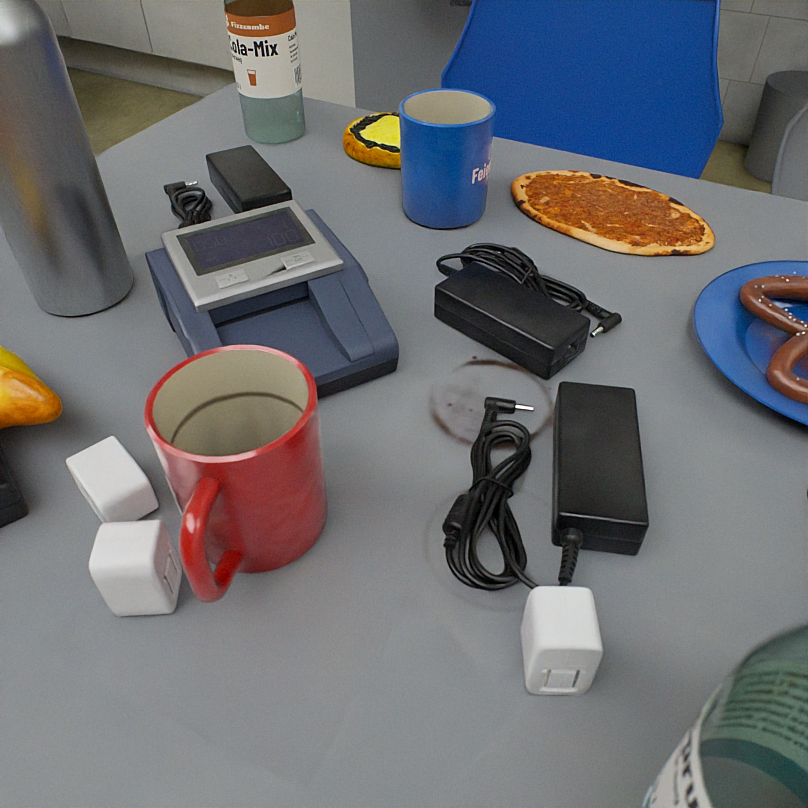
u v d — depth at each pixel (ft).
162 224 2.127
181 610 1.204
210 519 1.135
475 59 3.568
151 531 1.126
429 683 1.112
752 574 1.252
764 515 1.345
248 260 1.571
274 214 1.687
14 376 1.359
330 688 1.107
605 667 1.130
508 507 1.338
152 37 8.632
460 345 1.712
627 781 1.009
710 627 1.179
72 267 1.695
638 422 1.393
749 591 1.228
